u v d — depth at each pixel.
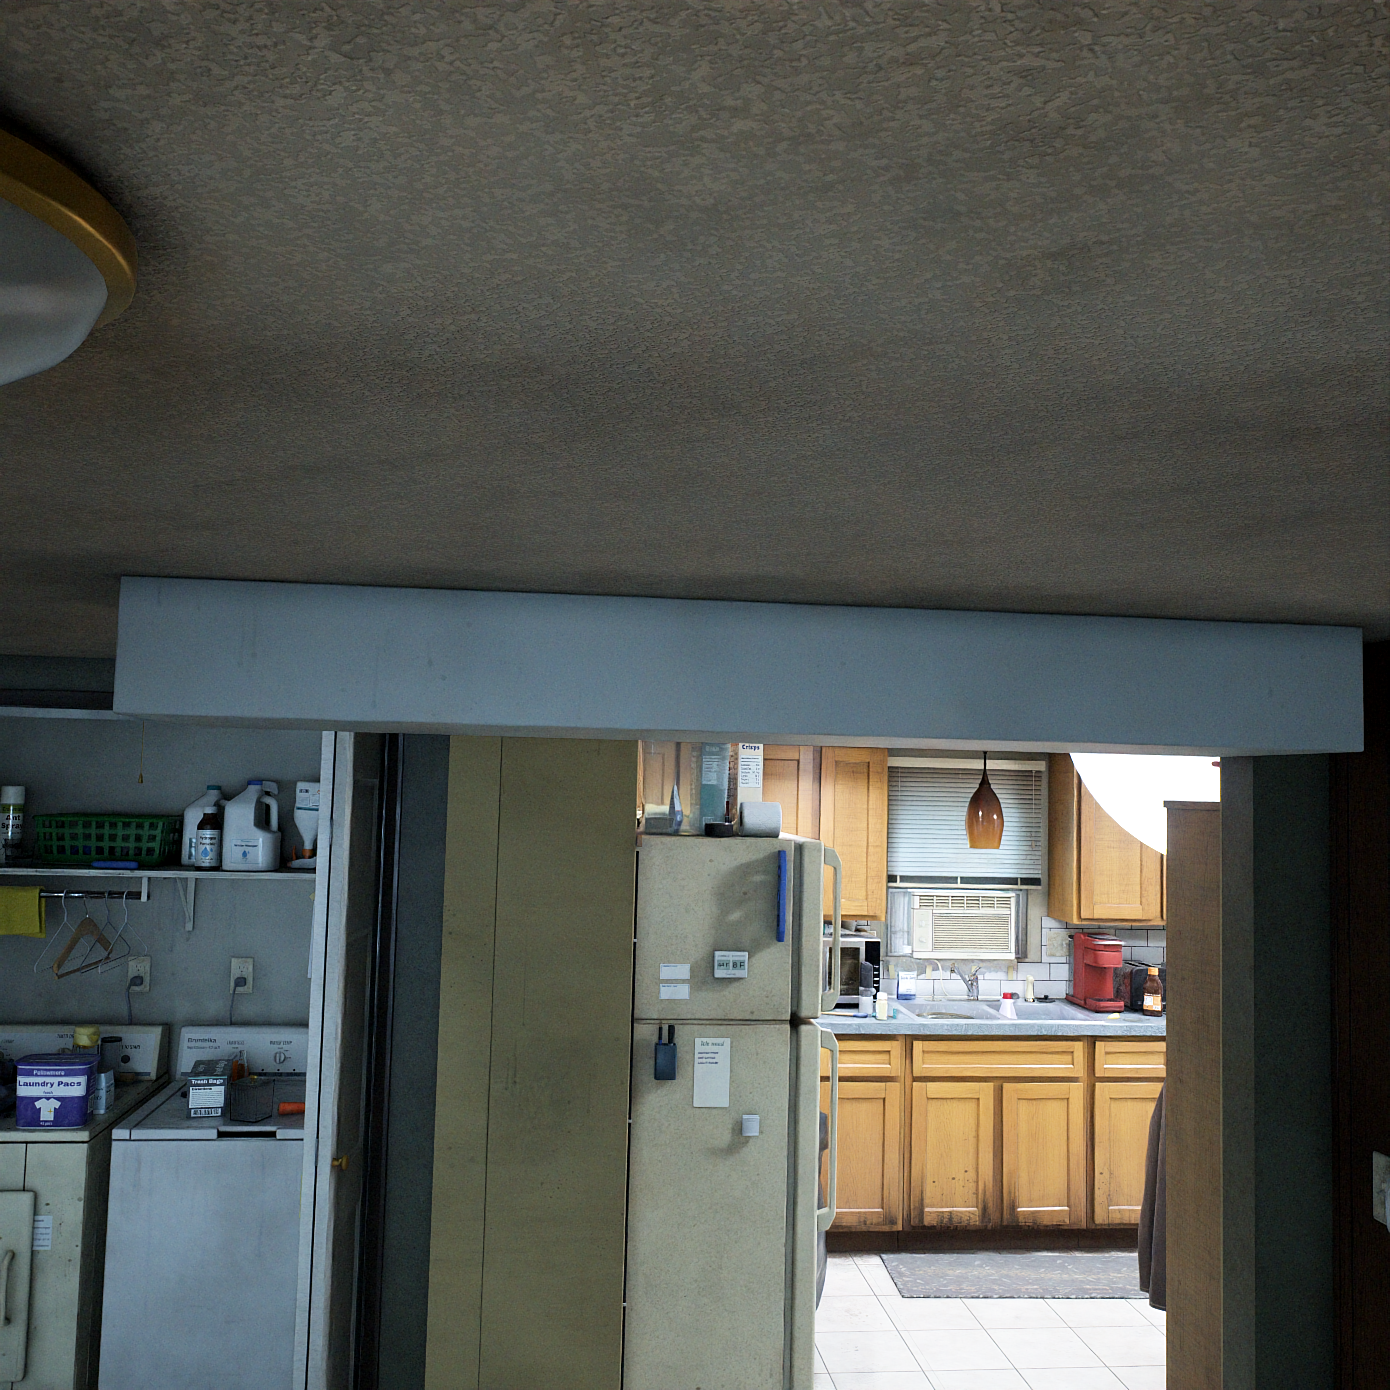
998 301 0.740
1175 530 1.361
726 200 0.621
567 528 1.435
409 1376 3.226
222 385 0.939
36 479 1.260
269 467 1.186
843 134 0.556
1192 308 0.743
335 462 1.160
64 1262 3.329
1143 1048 5.287
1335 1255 2.316
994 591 1.804
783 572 1.691
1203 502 1.229
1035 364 0.847
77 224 0.593
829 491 1.223
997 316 0.763
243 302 0.772
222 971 4.179
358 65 0.512
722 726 1.937
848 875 5.518
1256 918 2.352
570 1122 3.027
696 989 3.273
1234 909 2.418
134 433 1.079
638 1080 3.243
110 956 4.145
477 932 3.032
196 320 0.805
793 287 0.727
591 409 0.975
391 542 1.548
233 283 0.743
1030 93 0.519
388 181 0.610
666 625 1.937
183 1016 4.157
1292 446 1.026
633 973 3.070
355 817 3.095
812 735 1.966
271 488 1.273
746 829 3.387
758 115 0.542
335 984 2.957
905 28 0.477
